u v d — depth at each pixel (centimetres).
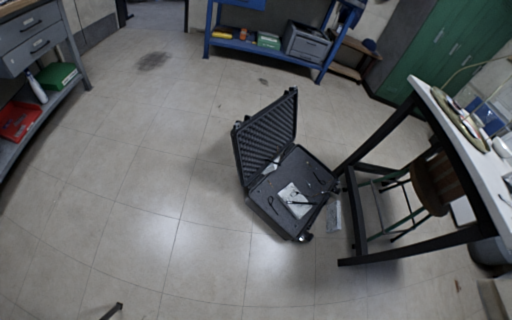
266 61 174.2
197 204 81.5
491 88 86.0
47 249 52.0
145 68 140.1
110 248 61.5
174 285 58.2
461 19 75.1
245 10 167.2
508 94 70.2
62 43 115.5
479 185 21.0
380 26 145.5
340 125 132.2
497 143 31.4
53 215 62.1
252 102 130.8
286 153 93.4
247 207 84.1
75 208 67.5
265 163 86.4
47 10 58.0
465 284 54.6
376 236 65.0
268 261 69.4
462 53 94.3
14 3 38.4
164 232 71.0
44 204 63.5
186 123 110.0
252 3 116.5
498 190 19.1
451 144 32.4
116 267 57.4
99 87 119.4
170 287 57.3
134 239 66.4
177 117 111.8
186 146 100.0
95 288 49.4
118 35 177.8
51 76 90.2
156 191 81.8
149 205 77.1
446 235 27.5
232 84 140.7
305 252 73.0
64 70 95.3
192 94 126.9
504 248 45.9
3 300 31.4
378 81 158.1
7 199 57.2
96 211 69.6
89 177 78.5
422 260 68.8
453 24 81.3
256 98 134.4
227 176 92.7
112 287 51.8
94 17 140.3
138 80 129.3
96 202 72.1
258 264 68.2
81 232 61.9
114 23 173.6
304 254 72.4
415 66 124.9
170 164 91.8
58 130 90.7
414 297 55.0
